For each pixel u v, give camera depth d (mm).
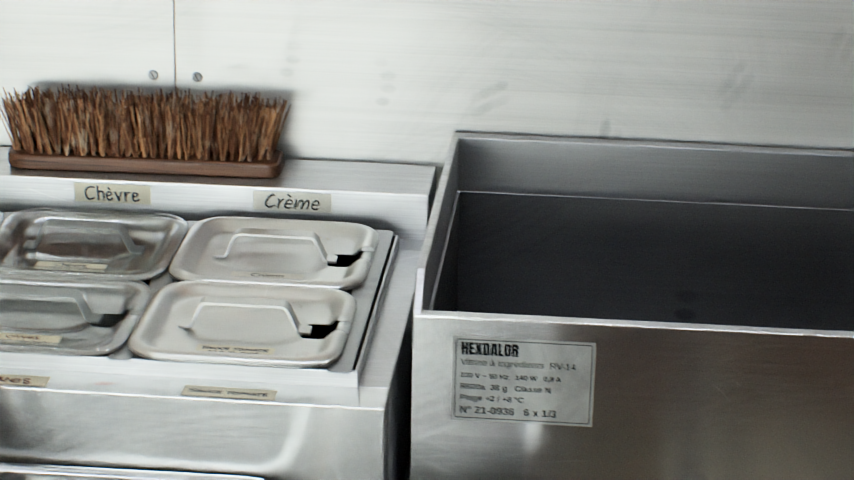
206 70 2062
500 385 1719
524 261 2054
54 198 2023
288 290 1825
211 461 1689
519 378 1715
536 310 2072
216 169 2019
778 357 1690
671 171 2036
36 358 1710
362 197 1996
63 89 2082
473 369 1716
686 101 2032
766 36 2002
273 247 1945
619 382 1710
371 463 1677
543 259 2052
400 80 2049
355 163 2069
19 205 2029
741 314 2055
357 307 1808
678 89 2029
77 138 2033
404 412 1844
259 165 2015
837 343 1681
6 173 2023
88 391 1676
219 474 1692
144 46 2059
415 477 1757
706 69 2019
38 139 2052
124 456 1694
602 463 1737
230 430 1677
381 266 1898
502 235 2047
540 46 2025
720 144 2045
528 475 1747
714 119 2036
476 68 2039
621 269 2049
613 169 2040
